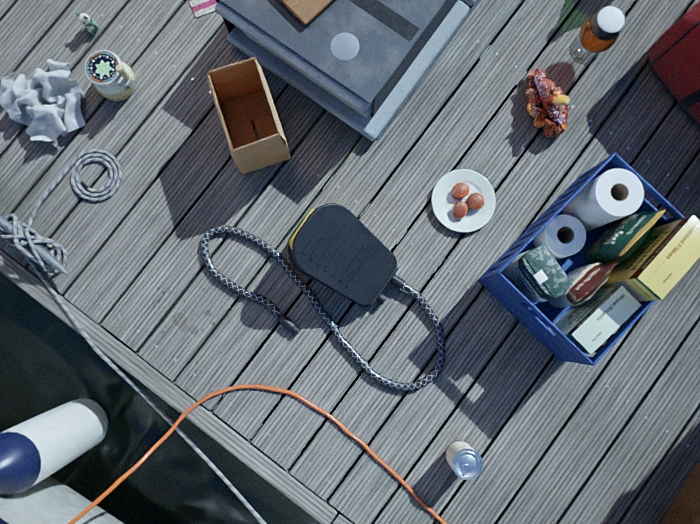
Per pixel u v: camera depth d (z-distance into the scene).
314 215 1.484
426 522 1.589
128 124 1.698
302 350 1.635
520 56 1.716
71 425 1.632
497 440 1.610
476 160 1.685
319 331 1.640
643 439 1.609
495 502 1.594
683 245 1.375
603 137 1.691
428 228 1.667
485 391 1.622
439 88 1.706
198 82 1.710
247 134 1.689
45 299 1.649
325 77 1.499
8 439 1.440
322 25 1.498
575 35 1.721
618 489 1.597
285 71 1.666
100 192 1.679
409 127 1.695
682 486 1.597
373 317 1.643
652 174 1.680
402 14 1.501
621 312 1.430
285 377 1.628
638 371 1.627
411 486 1.598
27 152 1.691
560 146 1.690
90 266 1.659
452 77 1.710
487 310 1.644
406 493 1.596
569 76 1.709
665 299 1.646
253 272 1.655
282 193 1.677
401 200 1.676
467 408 1.618
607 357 1.631
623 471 1.601
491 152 1.688
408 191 1.678
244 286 1.652
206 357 1.633
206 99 1.705
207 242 1.650
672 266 1.370
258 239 1.646
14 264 1.659
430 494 1.596
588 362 1.421
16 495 1.492
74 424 1.647
